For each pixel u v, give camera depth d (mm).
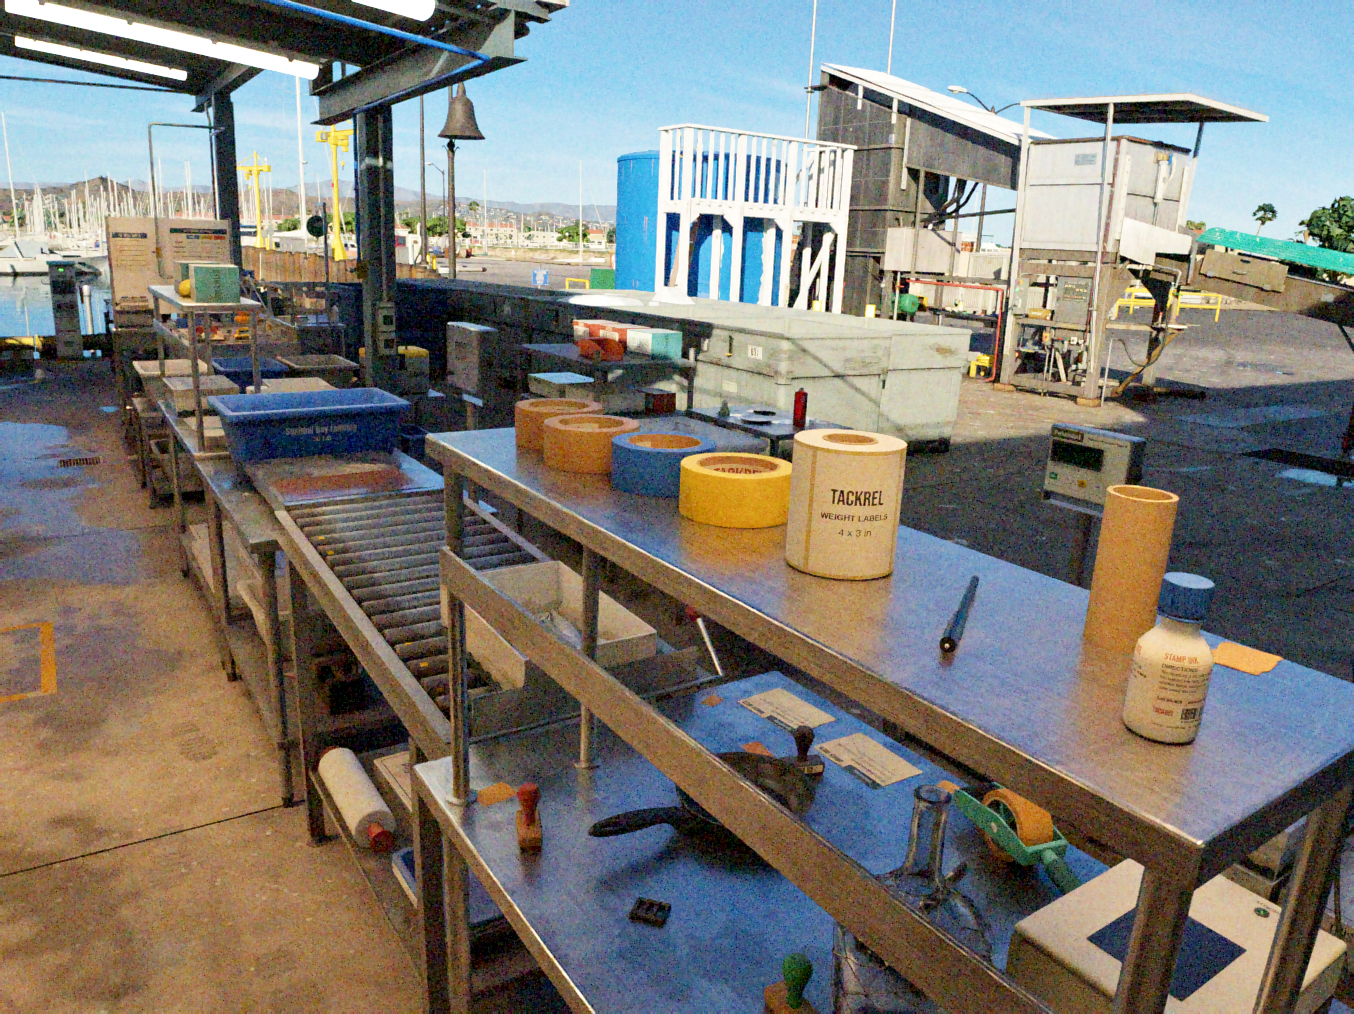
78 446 7329
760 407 5113
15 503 5753
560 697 1613
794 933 1135
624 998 1023
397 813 2431
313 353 7043
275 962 2210
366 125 4562
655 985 1044
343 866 2574
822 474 739
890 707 581
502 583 1934
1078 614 702
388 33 3017
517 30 3445
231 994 2104
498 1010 2110
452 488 1249
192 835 2665
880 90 14210
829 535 747
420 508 2647
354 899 2446
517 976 1903
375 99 4415
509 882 1204
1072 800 478
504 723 1563
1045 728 526
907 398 8068
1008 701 557
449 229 15998
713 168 12827
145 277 7597
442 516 2605
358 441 3332
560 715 1622
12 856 2515
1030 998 527
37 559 4803
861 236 14953
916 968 598
